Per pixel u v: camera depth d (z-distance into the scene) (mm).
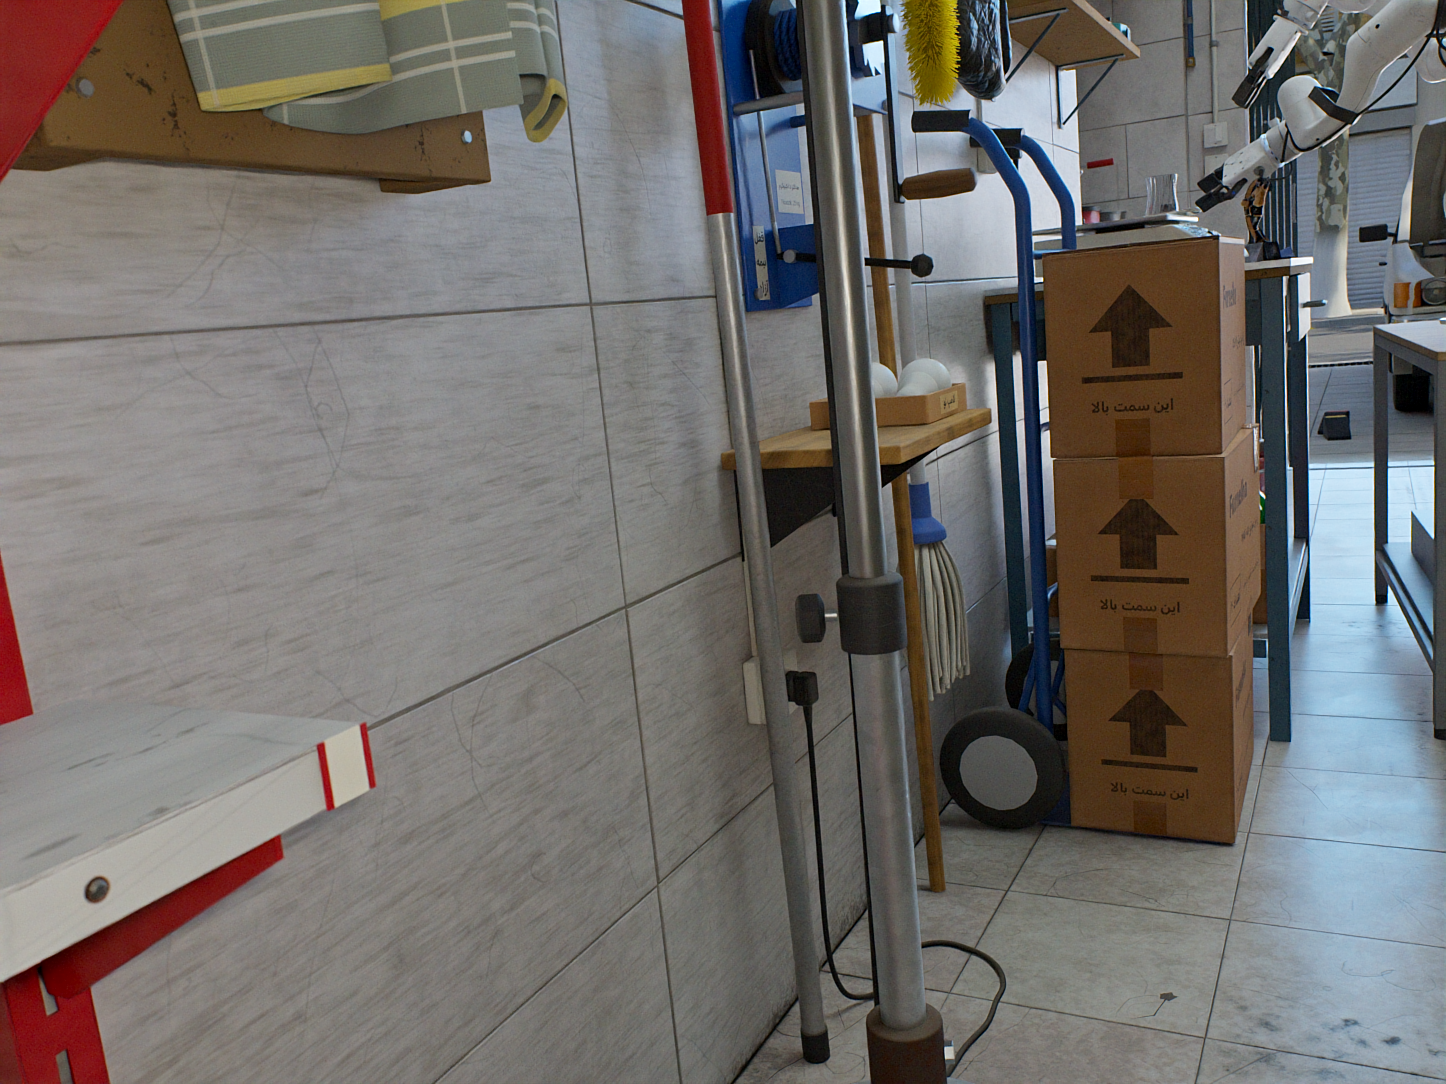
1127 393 1763
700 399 1324
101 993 698
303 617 831
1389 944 1527
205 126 678
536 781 1062
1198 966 1521
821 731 1610
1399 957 1497
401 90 687
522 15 678
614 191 1174
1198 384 1716
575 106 1117
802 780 1556
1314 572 3379
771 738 1343
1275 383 2094
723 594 1368
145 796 493
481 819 996
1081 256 1754
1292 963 1507
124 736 579
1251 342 2304
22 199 659
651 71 1235
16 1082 632
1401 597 2568
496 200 1016
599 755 1149
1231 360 1820
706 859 1332
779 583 1498
